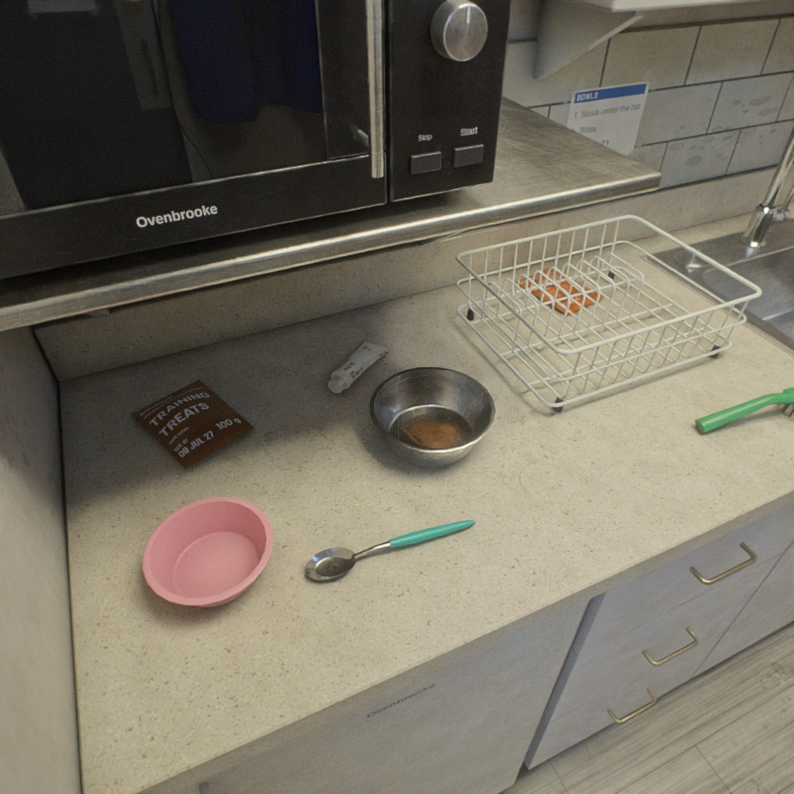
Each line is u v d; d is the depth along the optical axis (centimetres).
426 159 53.4
